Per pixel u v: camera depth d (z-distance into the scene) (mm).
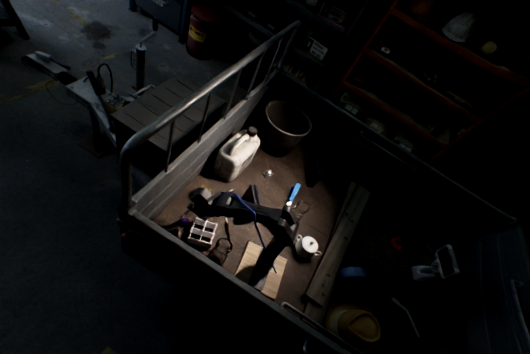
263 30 2811
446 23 2344
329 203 1754
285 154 1817
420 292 1621
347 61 3058
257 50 1203
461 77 2713
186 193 1458
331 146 1950
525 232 3260
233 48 3074
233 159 1435
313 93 1761
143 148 1390
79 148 1999
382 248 1701
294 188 1635
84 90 1677
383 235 1760
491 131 2898
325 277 1417
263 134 1730
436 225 1973
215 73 2953
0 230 1593
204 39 2815
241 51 3074
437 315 1575
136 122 1345
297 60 3286
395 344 1399
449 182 1750
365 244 1674
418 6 2257
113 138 1579
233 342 1672
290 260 1452
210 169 1588
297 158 1874
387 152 1755
